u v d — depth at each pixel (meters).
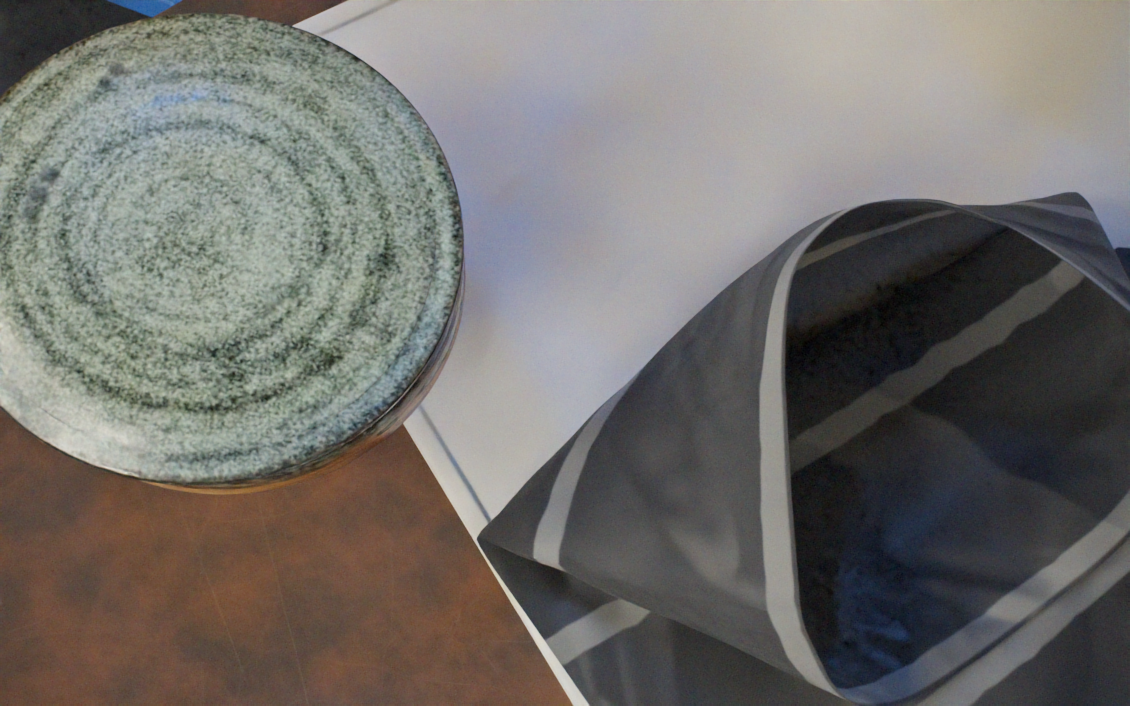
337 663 0.467
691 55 0.504
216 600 0.468
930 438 0.477
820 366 0.478
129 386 0.390
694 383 0.431
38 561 0.467
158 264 0.393
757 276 0.423
